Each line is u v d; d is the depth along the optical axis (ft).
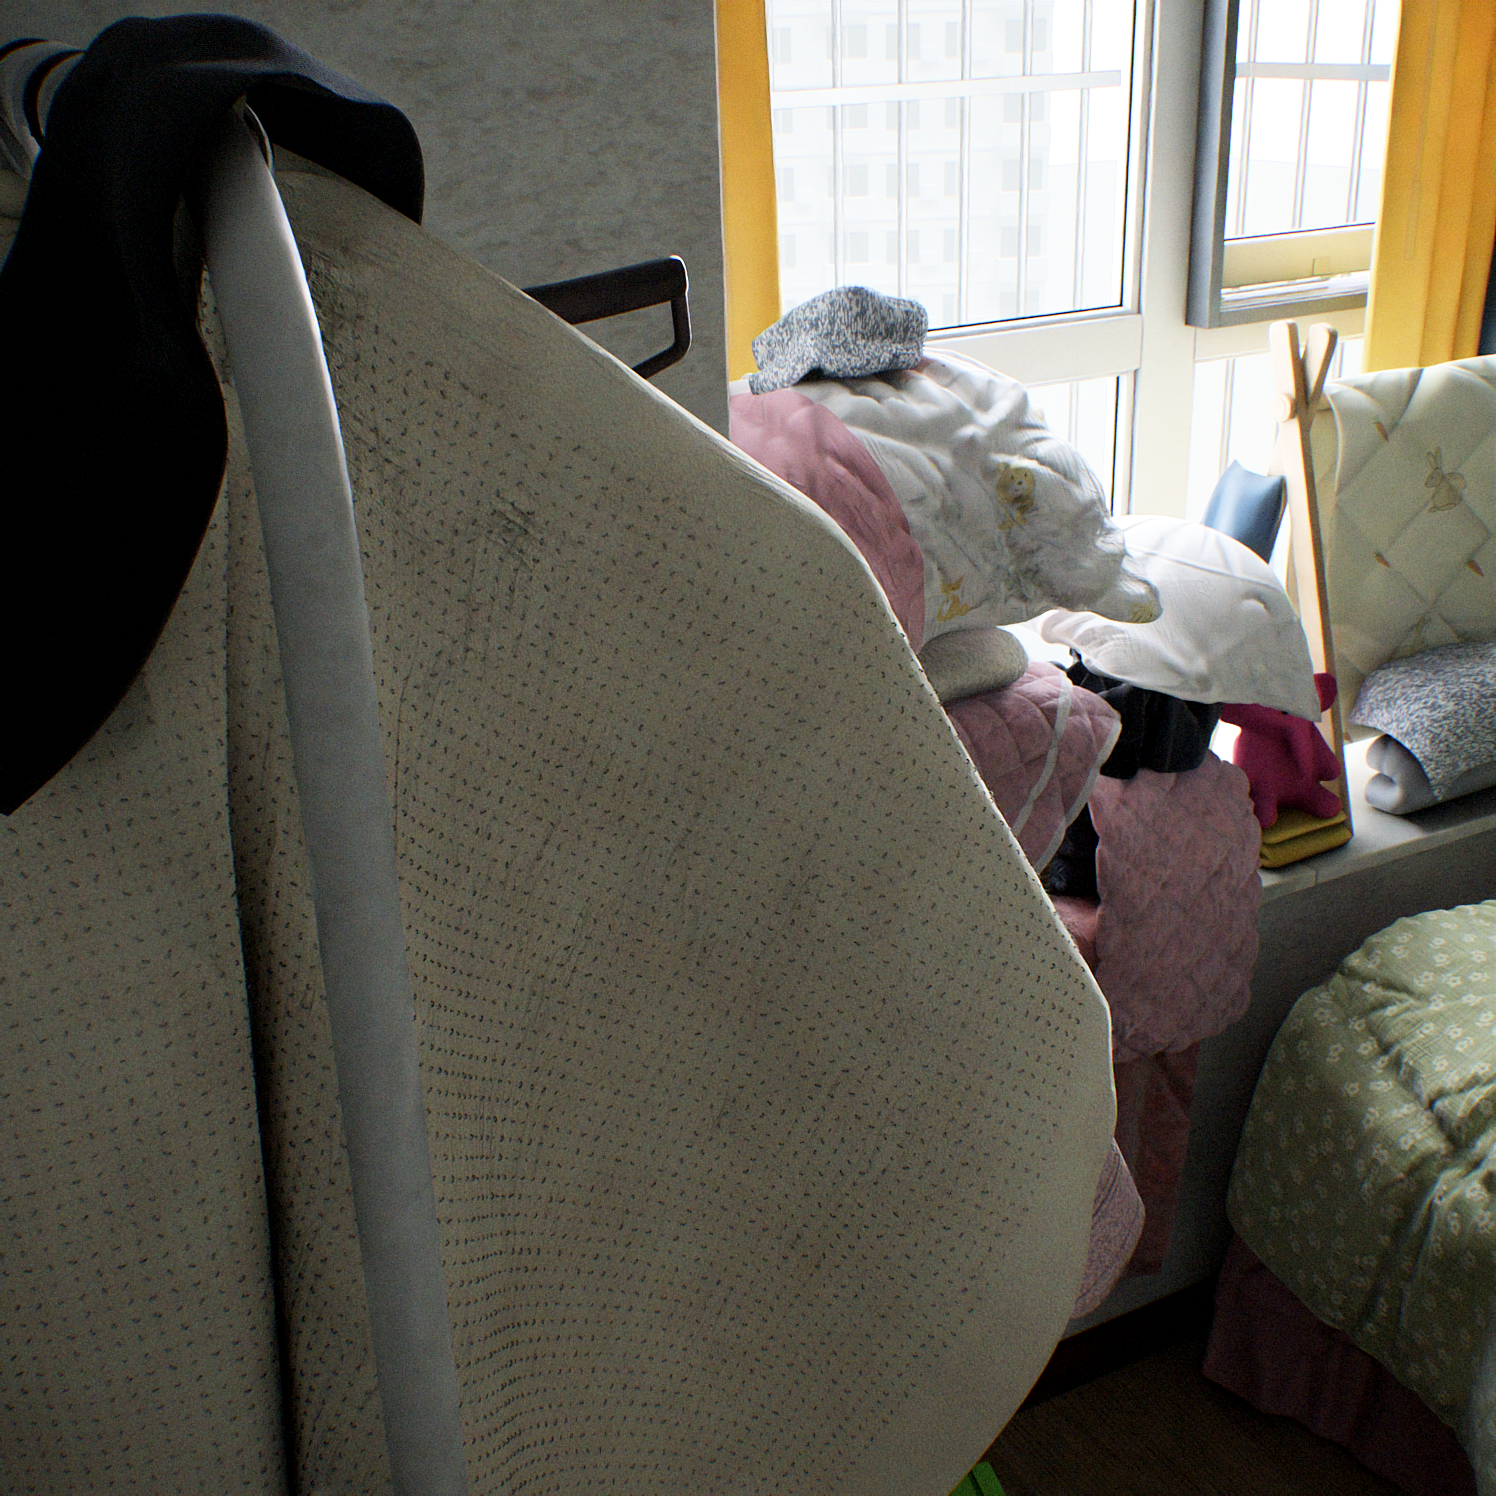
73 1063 1.958
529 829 2.276
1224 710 7.163
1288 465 7.234
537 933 2.348
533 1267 2.502
